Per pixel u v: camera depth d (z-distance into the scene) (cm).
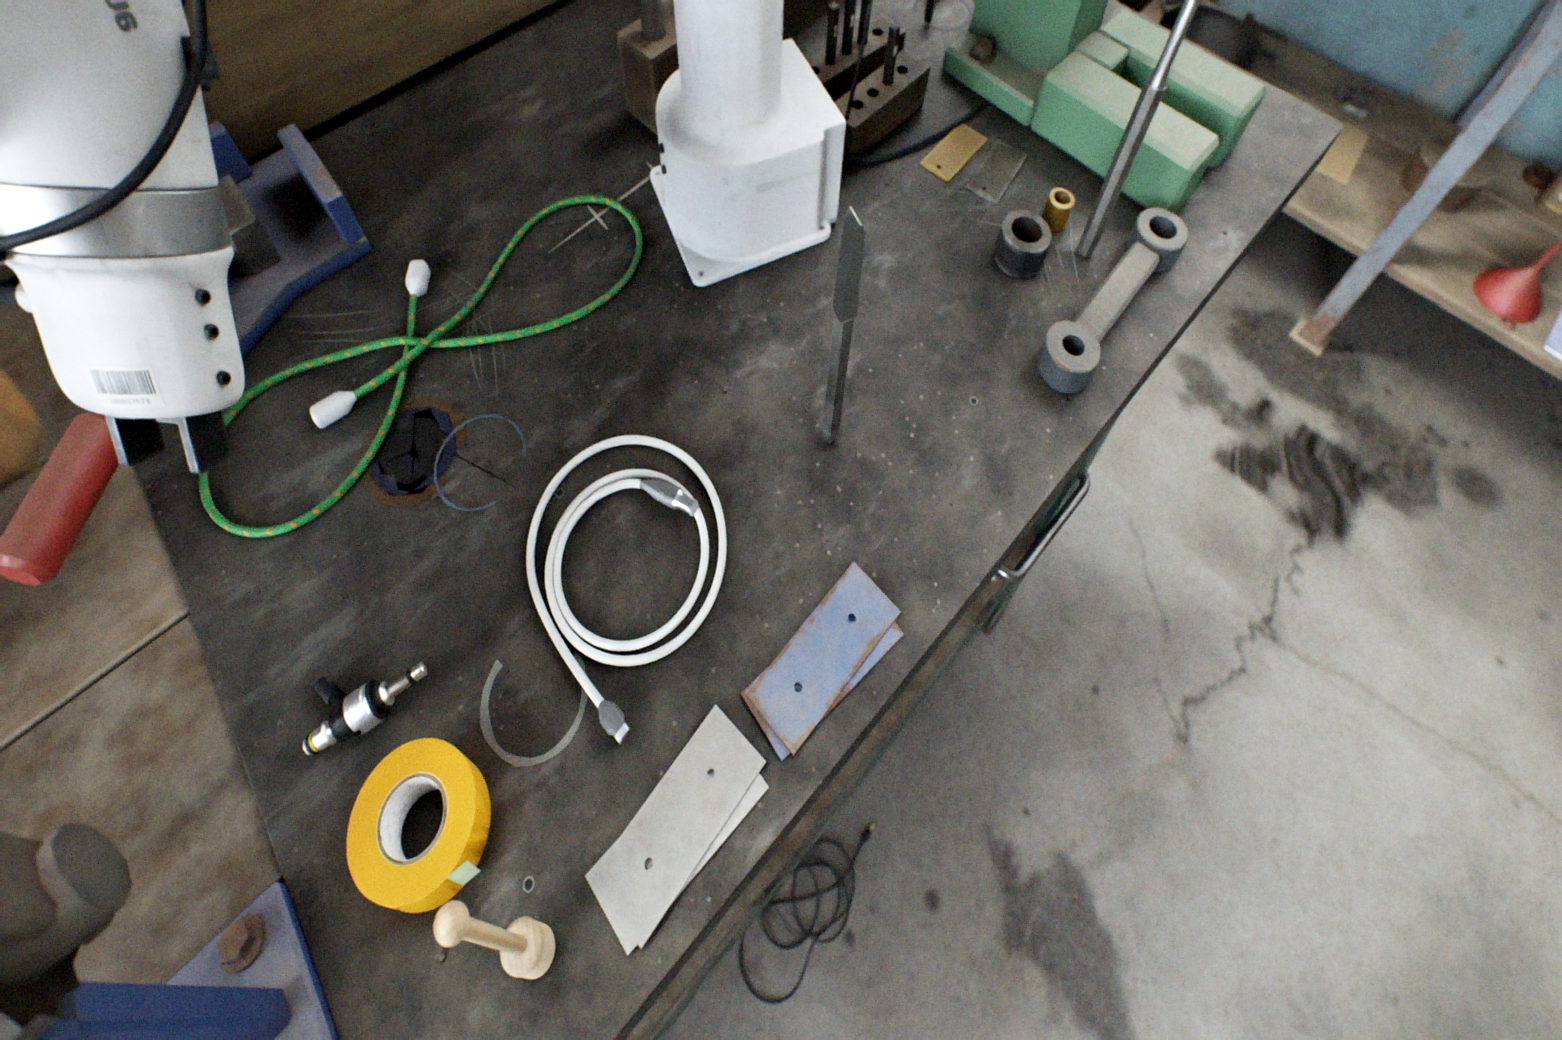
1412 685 130.1
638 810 35.6
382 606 40.8
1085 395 47.8
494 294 52.5
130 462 30.8
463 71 66.1
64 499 39.8
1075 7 56.9
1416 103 180.4
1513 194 159.1
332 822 35.4
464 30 66.1
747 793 35.8
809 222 53.3
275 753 37.0
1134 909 113.1
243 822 35.7
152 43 25.3
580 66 66.4
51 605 41.3
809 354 49.6
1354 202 158.4
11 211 24.2
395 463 45.4
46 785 36.6
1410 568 141.2
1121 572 141.0
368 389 47.4
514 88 64.8
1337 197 159.3
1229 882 114.9
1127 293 50.1
